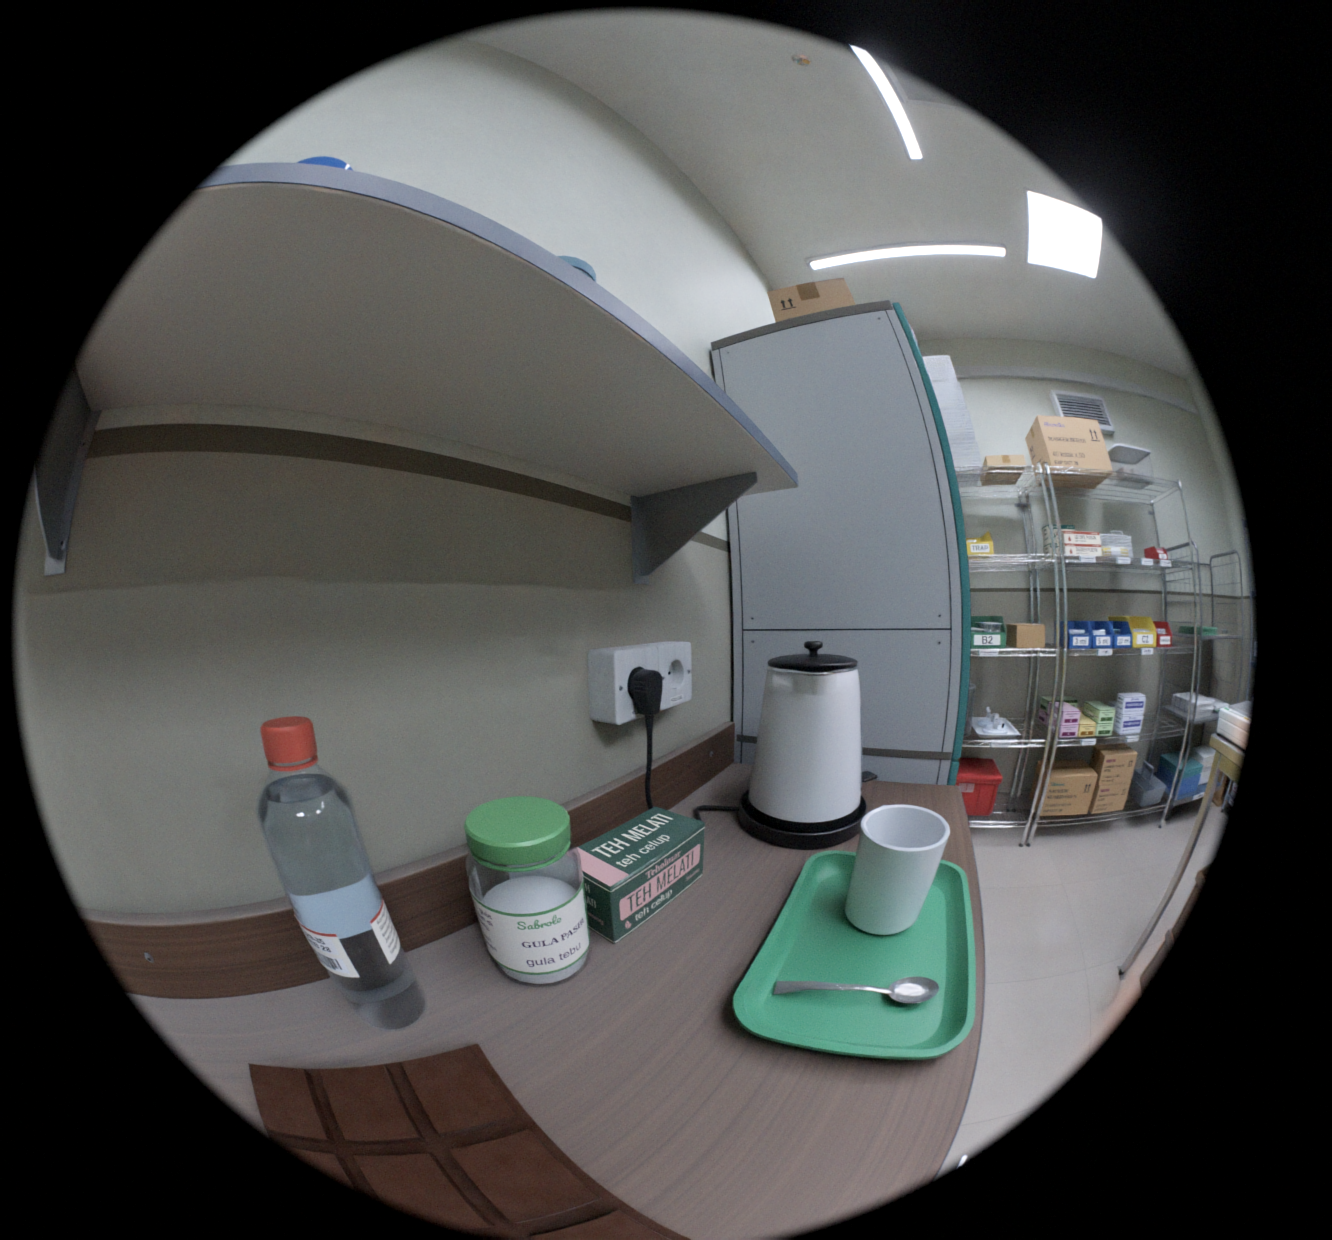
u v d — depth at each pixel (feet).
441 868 0.848
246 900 0.441
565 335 0.592
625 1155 0.202
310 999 0.395
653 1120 0.295
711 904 1.028
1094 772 2.822
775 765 1.412
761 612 2.292
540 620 1.269
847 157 1.566
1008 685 4.960
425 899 0.792
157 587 0.363
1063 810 3.129
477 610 1.081
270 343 0.349
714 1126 0.264
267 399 0.503
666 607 1.862
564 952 0.700
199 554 0.454
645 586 1.729
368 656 0.821
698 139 1.877
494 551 1.123
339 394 0.608
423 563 0.941
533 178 0.990
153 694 0.349
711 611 2.237
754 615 2.321
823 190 2.376
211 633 0.491
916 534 1.692
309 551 0.689
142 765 0.291
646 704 1.400
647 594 1.741
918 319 4.602
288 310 0.300
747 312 3.343
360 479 0.777
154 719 0.344
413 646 0.922
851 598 1.951
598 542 1.488
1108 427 2.484
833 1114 0.219
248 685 0.566
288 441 0.602
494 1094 0.282
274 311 0.282
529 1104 0.317
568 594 1.368
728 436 1.059
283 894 0.535
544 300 0.486
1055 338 2.776
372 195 0.171
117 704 0.250
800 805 1.317
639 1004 0.638
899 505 1.735
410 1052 0.376
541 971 0.670
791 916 0.866
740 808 1.561
